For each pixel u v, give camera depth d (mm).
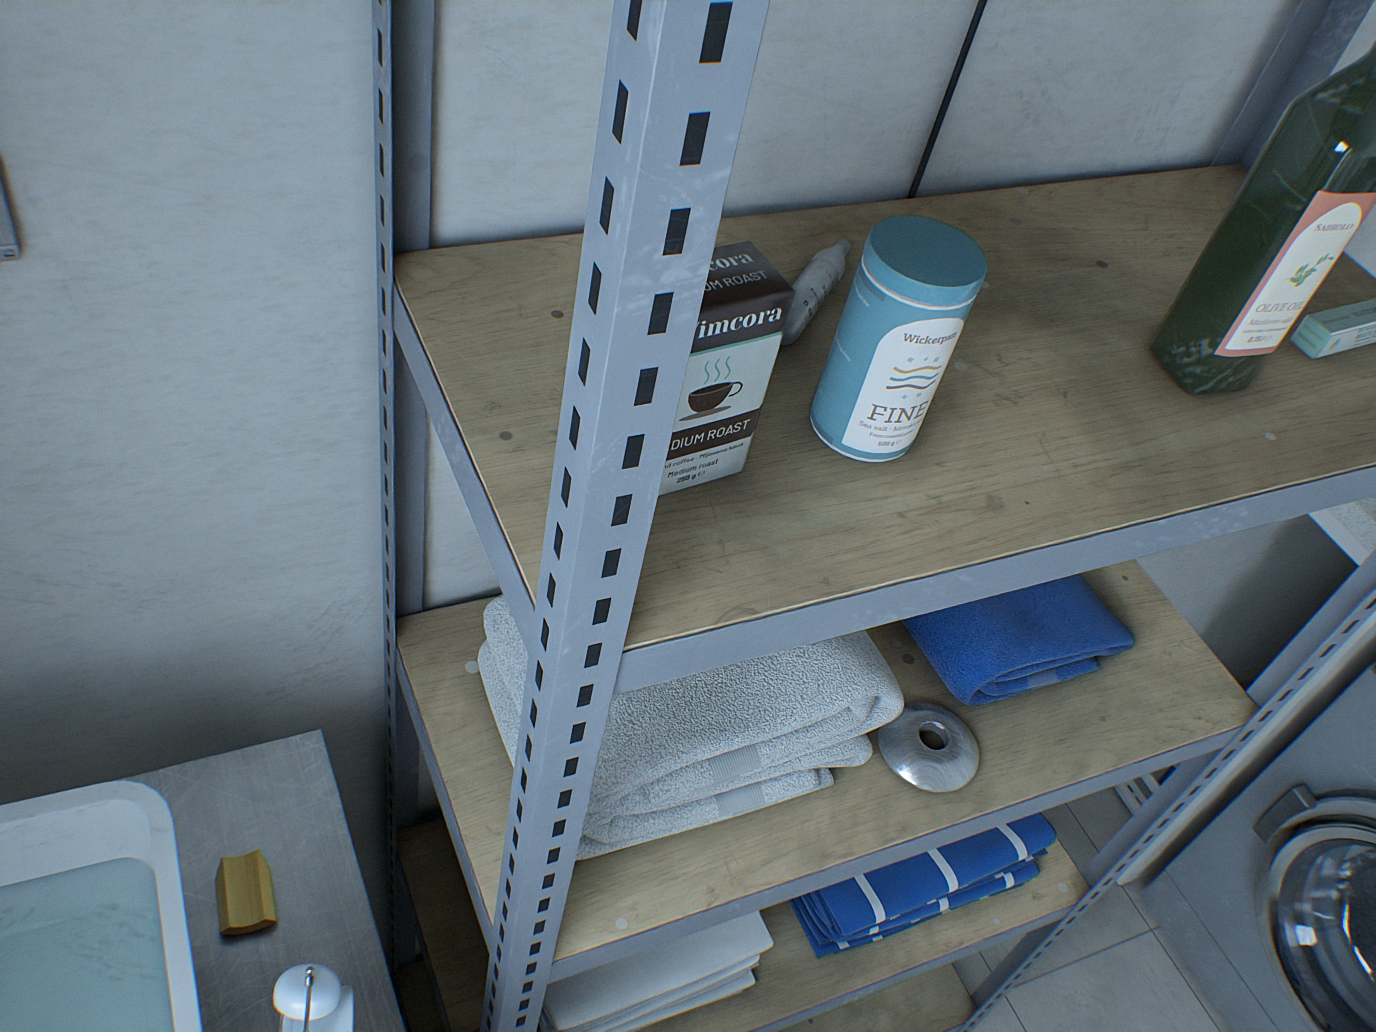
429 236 882
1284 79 1103
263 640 1145
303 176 807
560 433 554
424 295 831
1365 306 974
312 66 754
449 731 1095
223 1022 944
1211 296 859
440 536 1135
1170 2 1000
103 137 735
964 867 1456
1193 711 1254
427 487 1078
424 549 1139
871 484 778
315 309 889
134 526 976
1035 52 982
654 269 456
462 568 1183
